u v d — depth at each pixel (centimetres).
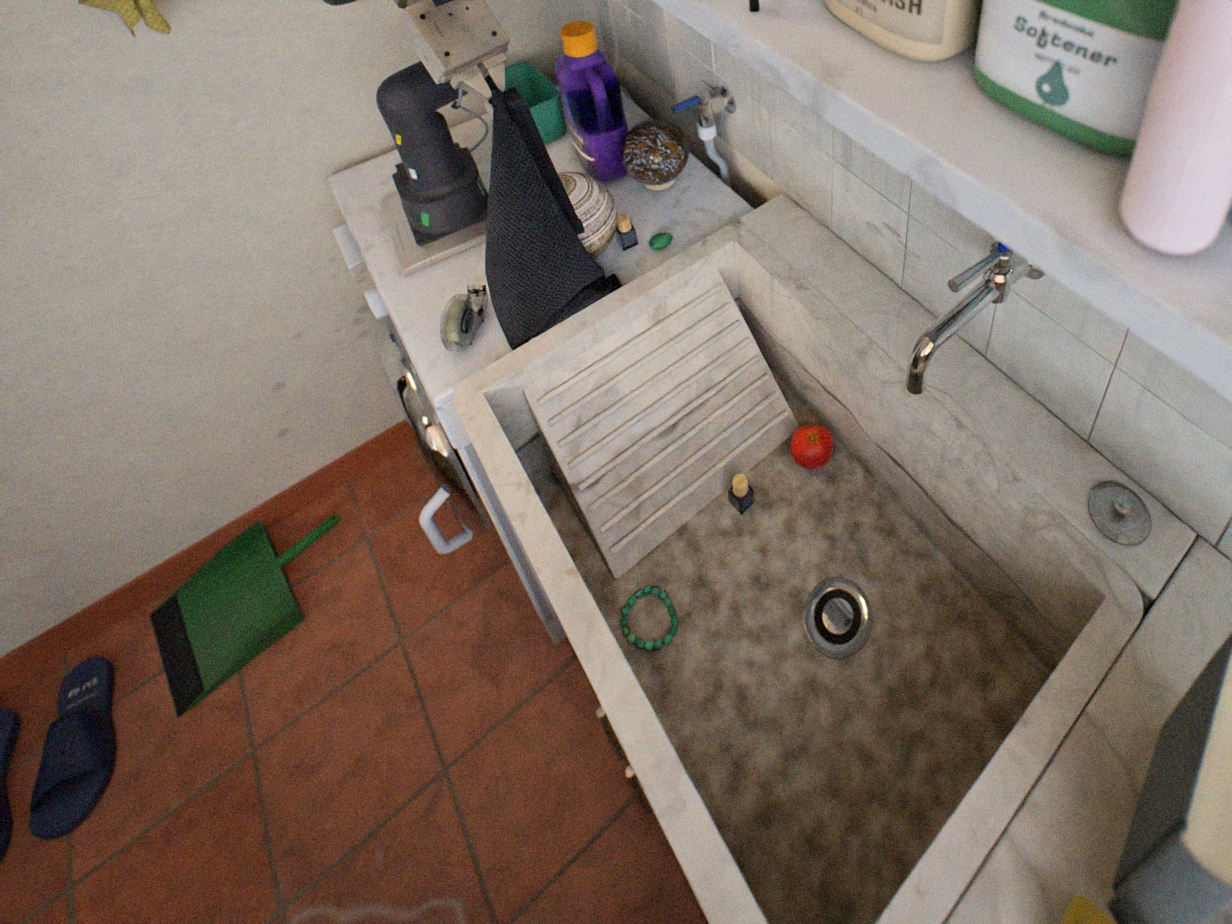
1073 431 93.1
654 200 132.2
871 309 108.7
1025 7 54.3
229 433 151.0
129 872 121.6
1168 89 41.5
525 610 152.4
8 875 121.4
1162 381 78.4
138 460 141.1
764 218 124.3
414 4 89.5
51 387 126.4
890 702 89.5
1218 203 43.4
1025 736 68.6
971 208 54.2
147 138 120.6
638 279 113.5
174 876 121.2
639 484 105.5
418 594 154.8
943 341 77.9
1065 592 83.5
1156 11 48.9
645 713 70.0
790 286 112.3
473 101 156.2
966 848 62.5
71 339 125.4
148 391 137.1
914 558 102.7
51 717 138.3
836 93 62.2
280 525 166.2
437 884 120.4
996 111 59.7
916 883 60.9
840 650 93.8
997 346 98.4
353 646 147.4
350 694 141.0
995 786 65.7
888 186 104.1
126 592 149.5
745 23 71.7
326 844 124.2
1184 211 43.9
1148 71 50.1
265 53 126.8
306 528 165.7
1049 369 91.9
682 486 108.0
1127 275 45.6
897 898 60.2
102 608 147.6
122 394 134.4
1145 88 50.8
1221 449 75.7
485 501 115.1
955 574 101.0
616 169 135.0
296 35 128.8
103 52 112.3
